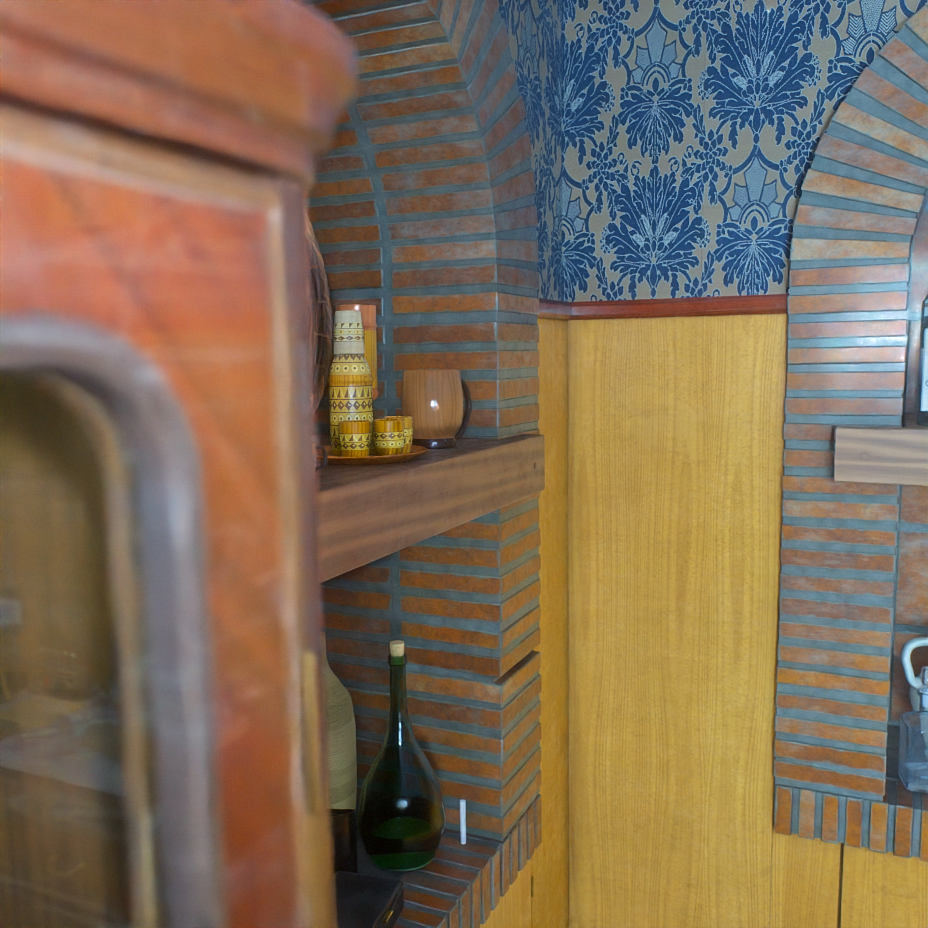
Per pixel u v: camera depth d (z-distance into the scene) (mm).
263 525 249
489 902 1588
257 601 248
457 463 1298
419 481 1194
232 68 222
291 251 268
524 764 1730
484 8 1421
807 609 1775
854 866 1820
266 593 252
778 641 1830
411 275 1573
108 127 202
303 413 279
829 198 1670
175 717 224
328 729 1591
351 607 1715
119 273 199
